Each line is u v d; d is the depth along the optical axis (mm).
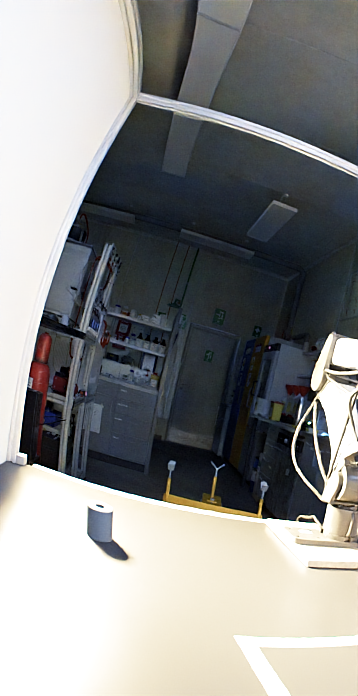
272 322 7561
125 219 5222
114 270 2428
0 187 318
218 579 456
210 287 7010
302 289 6555
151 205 5199
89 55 392
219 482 4733
